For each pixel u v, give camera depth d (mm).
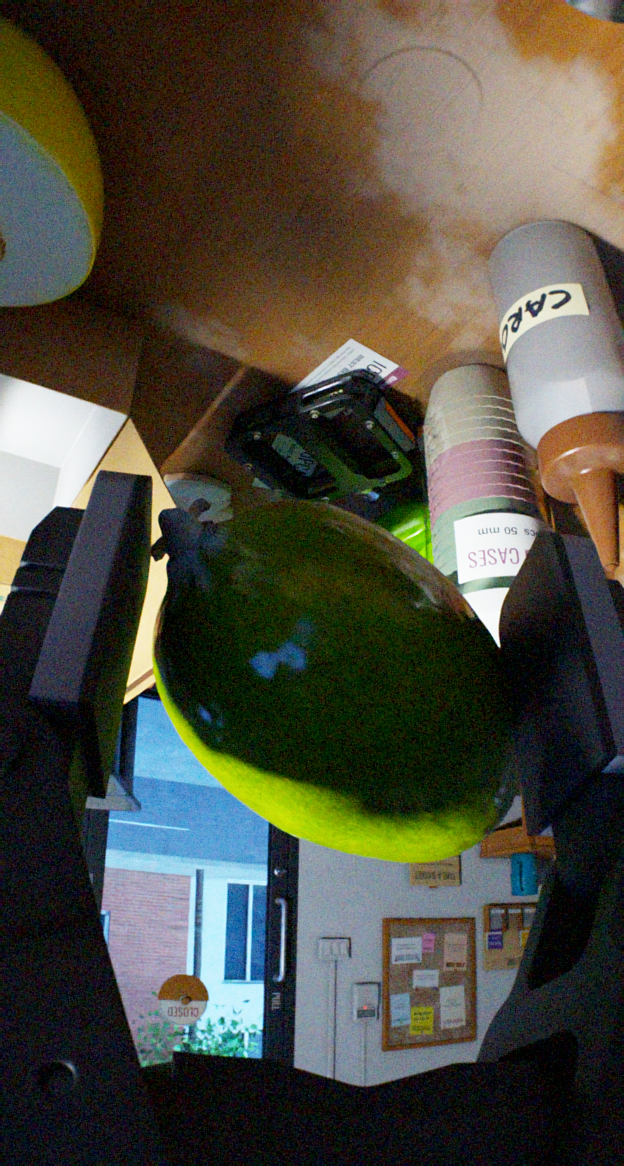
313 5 252
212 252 371
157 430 508
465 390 423
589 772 81
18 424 499
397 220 350
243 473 553
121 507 91
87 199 250
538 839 3457
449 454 412
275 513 102
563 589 95
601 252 358
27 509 519
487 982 3438
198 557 100
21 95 207
